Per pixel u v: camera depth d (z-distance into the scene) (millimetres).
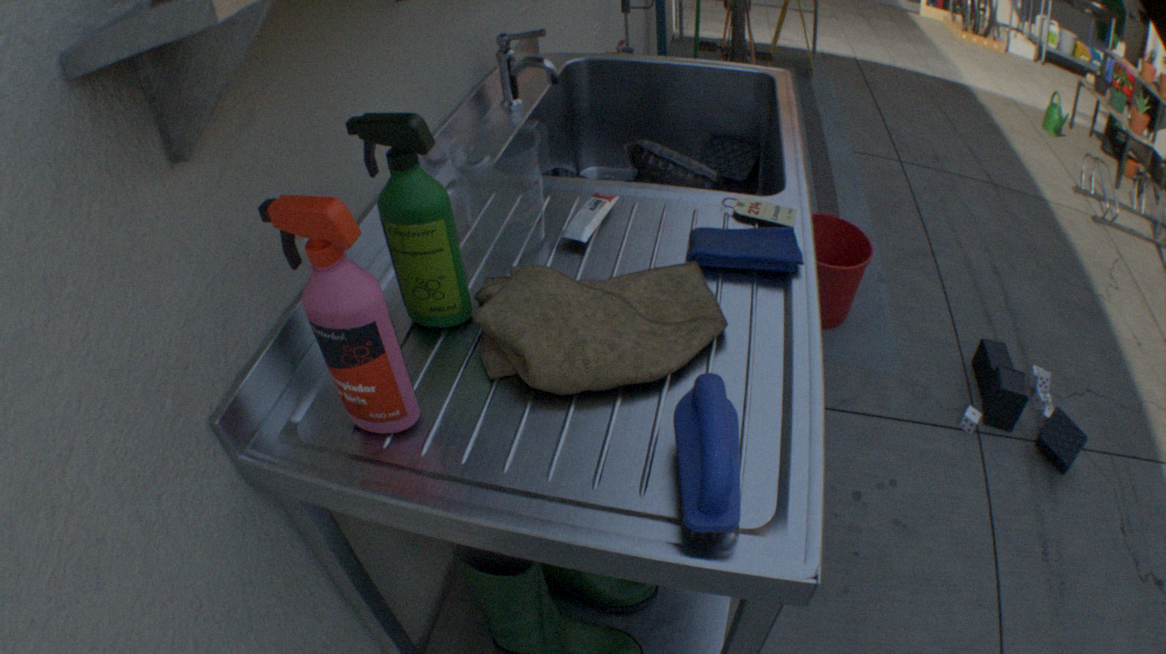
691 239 820
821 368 655
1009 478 1479
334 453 655
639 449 624
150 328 528
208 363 616
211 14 308
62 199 398
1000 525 1389
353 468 638
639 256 831
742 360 687
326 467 642
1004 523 1390
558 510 580
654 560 538
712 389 547
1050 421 1445
